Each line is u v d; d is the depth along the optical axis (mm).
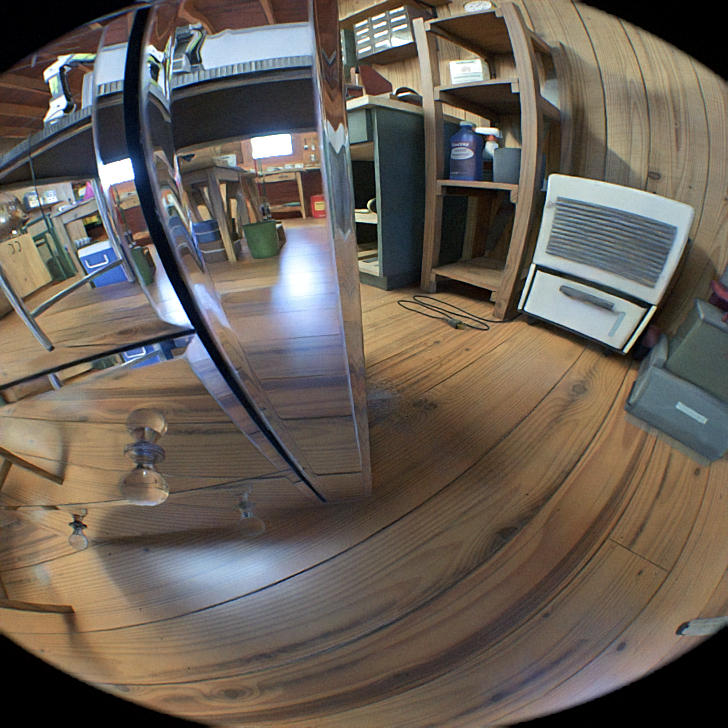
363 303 910
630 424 422
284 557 281
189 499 188
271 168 64
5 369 63
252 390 128
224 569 254
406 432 474
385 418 502
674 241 310
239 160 59
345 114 56
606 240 433
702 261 413
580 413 469
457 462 412
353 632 173
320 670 106
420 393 554
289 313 105
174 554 263
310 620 190
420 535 308
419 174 712
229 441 146
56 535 226
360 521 334
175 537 281
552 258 563
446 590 226
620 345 535
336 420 170
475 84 329
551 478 360
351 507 355
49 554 182
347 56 516
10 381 68
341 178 74
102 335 78
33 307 58
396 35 318
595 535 251
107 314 74
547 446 416
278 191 70
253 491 210
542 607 169
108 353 88
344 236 90
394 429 481
